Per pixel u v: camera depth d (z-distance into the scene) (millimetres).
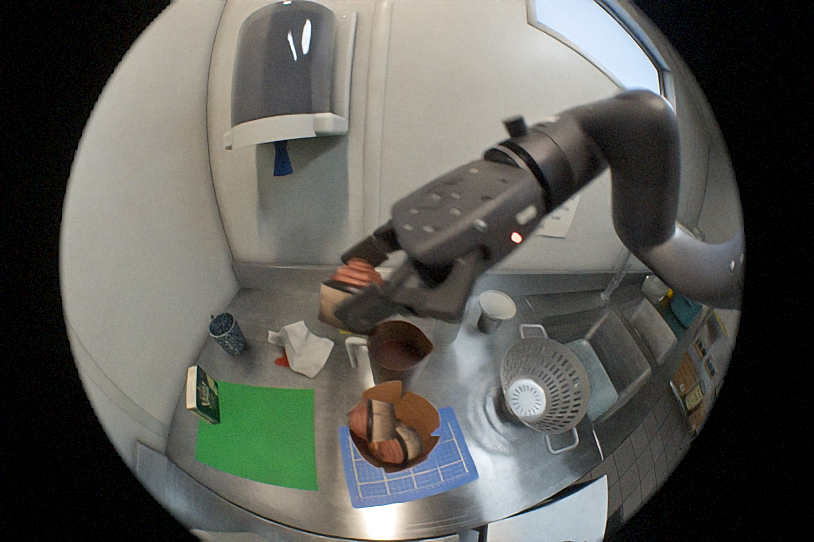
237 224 514
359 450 194
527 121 405
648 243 87
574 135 109
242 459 196
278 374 391
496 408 363
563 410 278
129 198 143
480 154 459
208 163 392
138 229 184
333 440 293
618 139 74
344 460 259
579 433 258
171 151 239
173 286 304
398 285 128
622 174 87
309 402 351
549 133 116
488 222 112
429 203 148
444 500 198
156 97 117
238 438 231
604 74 264
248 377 362
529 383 390
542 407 331
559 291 712
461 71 345
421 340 372
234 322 386
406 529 145
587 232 593
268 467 205
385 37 292
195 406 193
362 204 519
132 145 109
